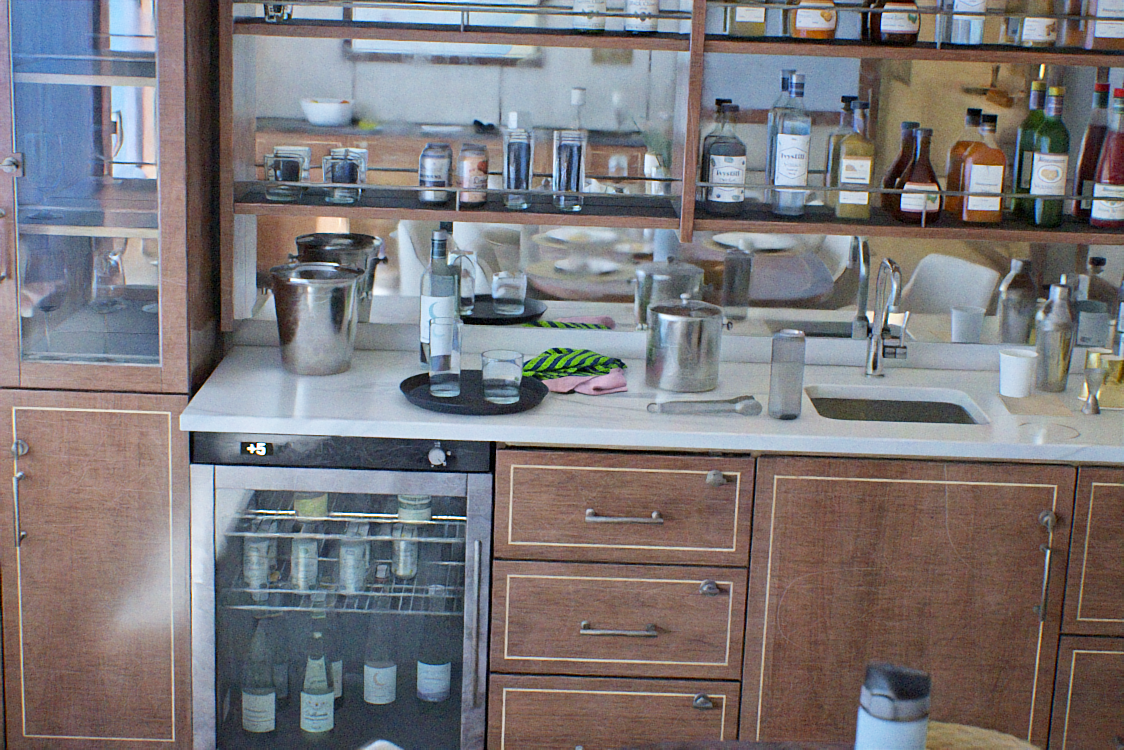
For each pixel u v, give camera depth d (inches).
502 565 137.87
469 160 150.24
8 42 135.49
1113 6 147.37
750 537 138.34
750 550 138.25
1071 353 150.67
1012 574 138.29
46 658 146.99
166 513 144.17
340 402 139.37
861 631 139.30
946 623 139.19
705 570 138.07
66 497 143.81
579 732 141.12
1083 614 139.08
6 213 138.48
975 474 136.41
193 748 141.25
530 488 136.46
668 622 139.03
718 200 150.55
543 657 139.64
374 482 136.27
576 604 138.65
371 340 157.03
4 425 142.40
